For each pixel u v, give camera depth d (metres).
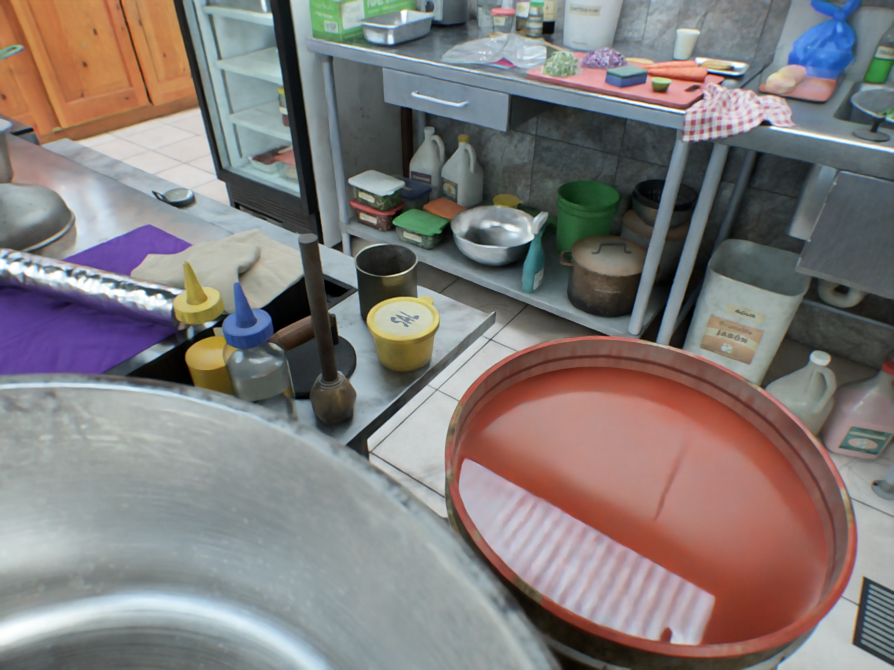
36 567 0.391
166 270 0.818
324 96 2.259
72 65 3.465
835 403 1.737
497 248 2.046
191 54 2.352
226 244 0.837
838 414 1.707
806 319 2.106
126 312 0.716
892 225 1.289
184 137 3.744
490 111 1.718
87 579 0.403
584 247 1.946
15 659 0.390
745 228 2.072
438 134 2.654
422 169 2.539
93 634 0.401
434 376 0.769
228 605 0.403
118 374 0.660
